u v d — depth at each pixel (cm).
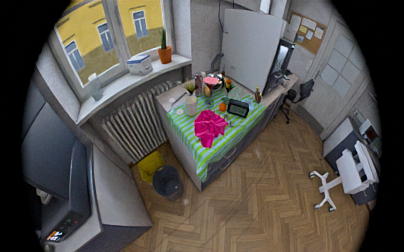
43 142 17.0
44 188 13.5
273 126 180.1
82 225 31.1
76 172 35.8
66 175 27.6
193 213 110.1
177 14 62.5
